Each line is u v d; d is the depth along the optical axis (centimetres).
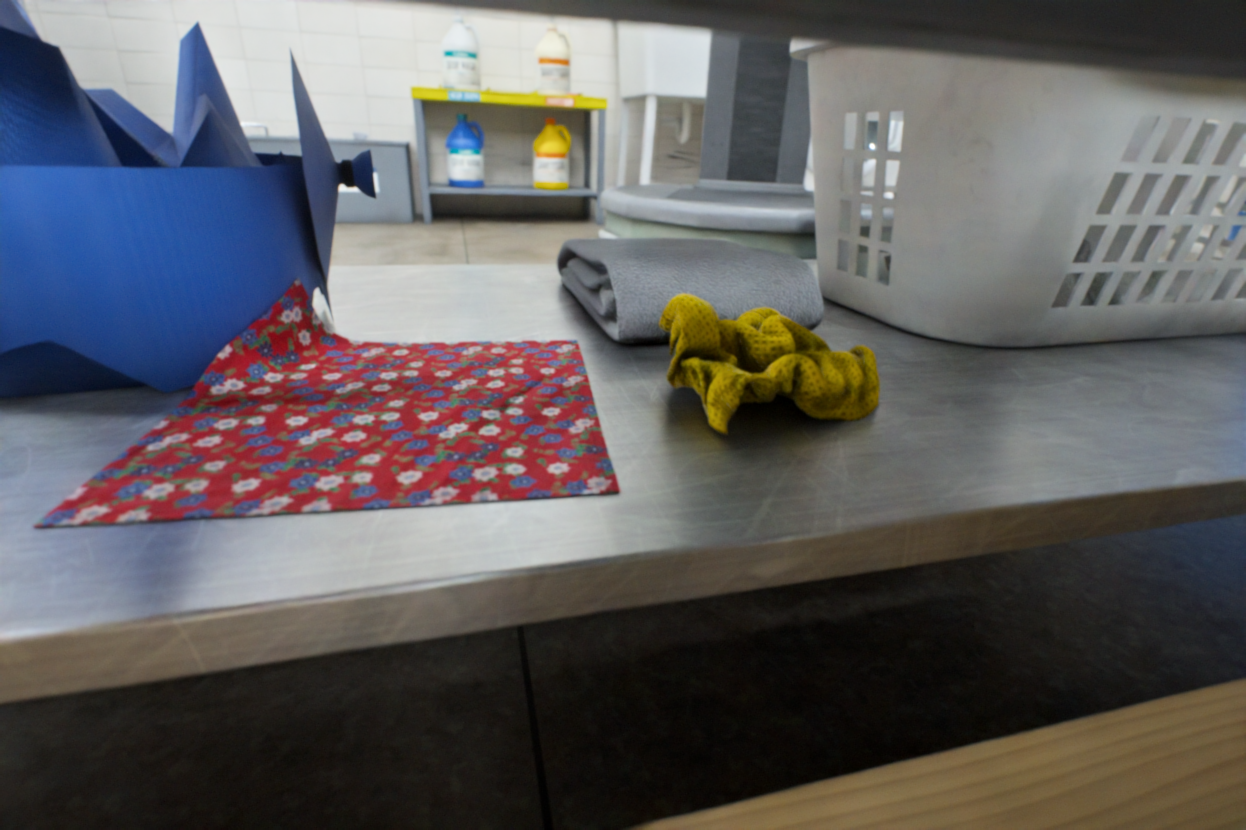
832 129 64.4
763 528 28.8
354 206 251.7
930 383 47.7
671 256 55.4
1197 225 54.9
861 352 43.7
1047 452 37.4
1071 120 46.1
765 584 29.2
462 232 243.3
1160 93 46.4
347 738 40.3
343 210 251.3
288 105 259.9
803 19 12.2
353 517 28.3
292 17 248.6
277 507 28.6
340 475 31.4
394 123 272.3
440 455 33.7
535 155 270.3
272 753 39.1
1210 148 50.6
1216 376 52.0
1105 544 64.1
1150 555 62.6
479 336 54.0
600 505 30.0
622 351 51.8
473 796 37.1
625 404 41.5
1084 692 46.2
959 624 52.3
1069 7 13.3
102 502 28.4
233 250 40.3
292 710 42.1
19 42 35.7
